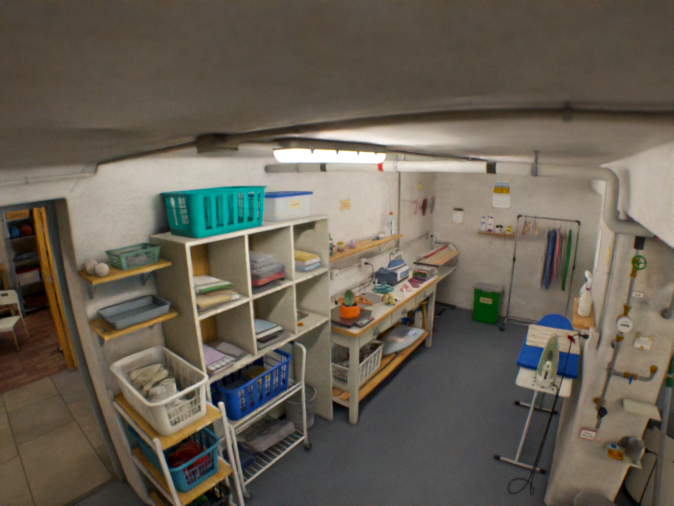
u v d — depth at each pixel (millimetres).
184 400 1673
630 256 1383
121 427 1753
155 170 1811
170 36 218
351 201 3377
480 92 422
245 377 2304
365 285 3615
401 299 3205
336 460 2419
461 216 4894
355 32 239
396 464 2354
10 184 1221
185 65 290
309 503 2038
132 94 375
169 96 411
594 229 3830
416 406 3008
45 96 314
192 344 1771
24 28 163
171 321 1871
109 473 2142
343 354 3559
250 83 381
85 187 1521
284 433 2430
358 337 2638
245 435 2459
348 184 3299
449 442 2532
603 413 1394
